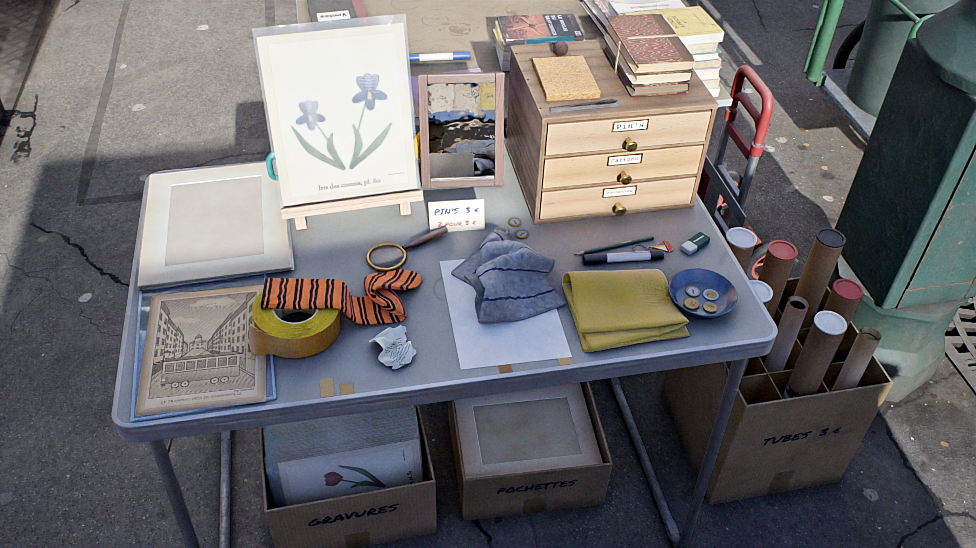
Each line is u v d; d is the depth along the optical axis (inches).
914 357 81.68
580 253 57.14
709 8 147.29
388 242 57.68
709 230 59.55
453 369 49.77
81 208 103.55
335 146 56.16
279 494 69.25
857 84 109.75
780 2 150.05
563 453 74.10
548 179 56.97
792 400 67.05
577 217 59.80
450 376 49.38
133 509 74.06
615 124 54.91
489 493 71.87
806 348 66.61
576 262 56.75
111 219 102.19
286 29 137.49
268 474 71.20
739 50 136.73
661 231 59.31
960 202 69.68
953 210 70.19
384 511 69.25
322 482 69.09
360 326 52.02
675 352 51.19
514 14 82.19
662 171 58.43
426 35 78.66
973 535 74.35
